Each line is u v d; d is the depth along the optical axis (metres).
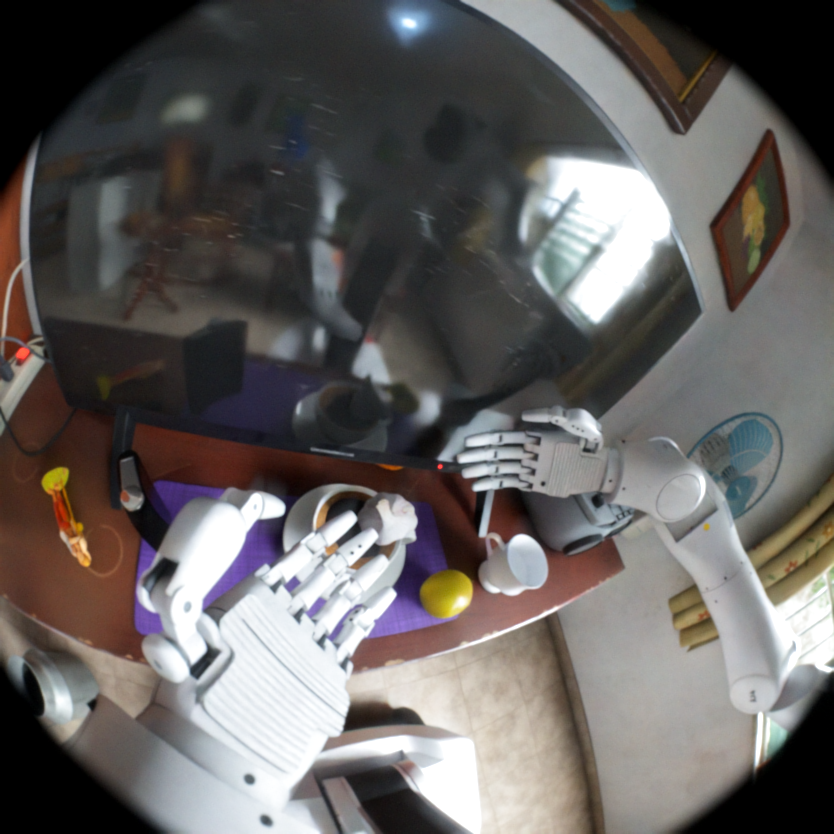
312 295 0.175
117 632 0.114
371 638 0.259
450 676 0.797
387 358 0.234
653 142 0.201
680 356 0.682
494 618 0.342
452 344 0.235
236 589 0.094
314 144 0.098
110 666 0.258
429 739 0.381
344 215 0.138
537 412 0.262
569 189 0.136
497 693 0.798
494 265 0.183
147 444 0.251
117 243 0.089
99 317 0.118
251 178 0.102
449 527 0.418
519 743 0.637
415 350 0.233
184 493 0.249
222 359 0.193
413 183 0.129
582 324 0.239
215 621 0.071
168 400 0.204
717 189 0.231
